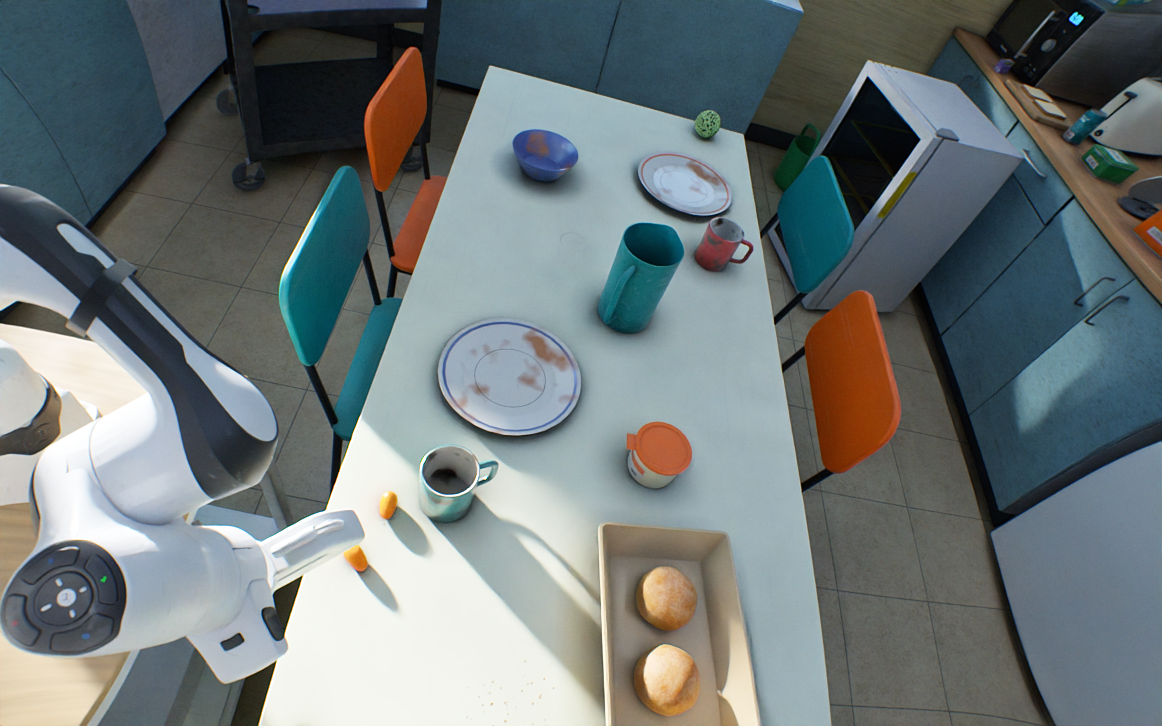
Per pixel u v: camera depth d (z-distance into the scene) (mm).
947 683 1705
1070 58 2308
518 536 911
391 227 2293
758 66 2699
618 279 1124
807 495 2002
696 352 1226
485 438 996
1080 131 2097
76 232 383
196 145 2321
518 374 1081
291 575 587
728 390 1185
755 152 3271
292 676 730
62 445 421
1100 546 1625
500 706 769
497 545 895
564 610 862
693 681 792
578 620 858
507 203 1367
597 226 1393
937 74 2840
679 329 1255
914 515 2054
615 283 1136
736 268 1419
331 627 777
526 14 2607
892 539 1974
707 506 1018
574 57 2739
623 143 1627
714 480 1052
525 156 1464
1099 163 1989
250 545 517
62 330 1716
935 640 1784
